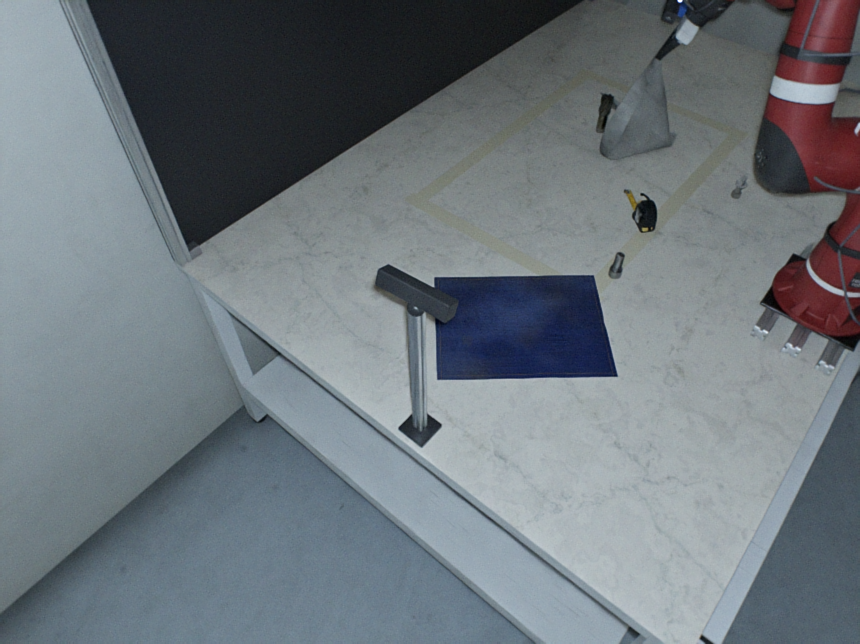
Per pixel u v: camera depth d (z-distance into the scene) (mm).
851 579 1672
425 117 1834
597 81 1962
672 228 1524
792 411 1191
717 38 2150
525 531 1047
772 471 1112
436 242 1494
